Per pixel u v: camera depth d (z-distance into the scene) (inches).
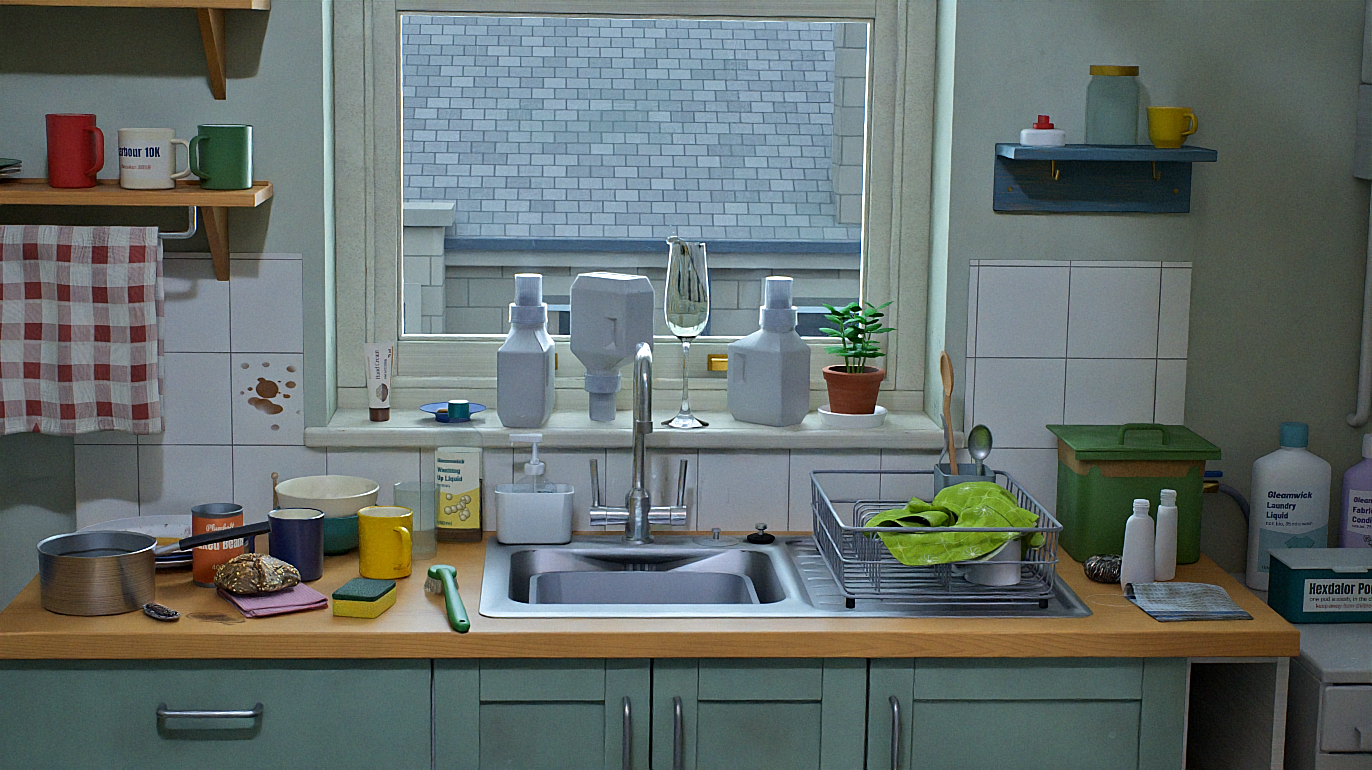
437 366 147.86
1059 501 139.59
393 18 144.04
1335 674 121.98
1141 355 142.44
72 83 136.02
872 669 120.47
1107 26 139.25
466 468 136.94
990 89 139.45
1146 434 138.12
